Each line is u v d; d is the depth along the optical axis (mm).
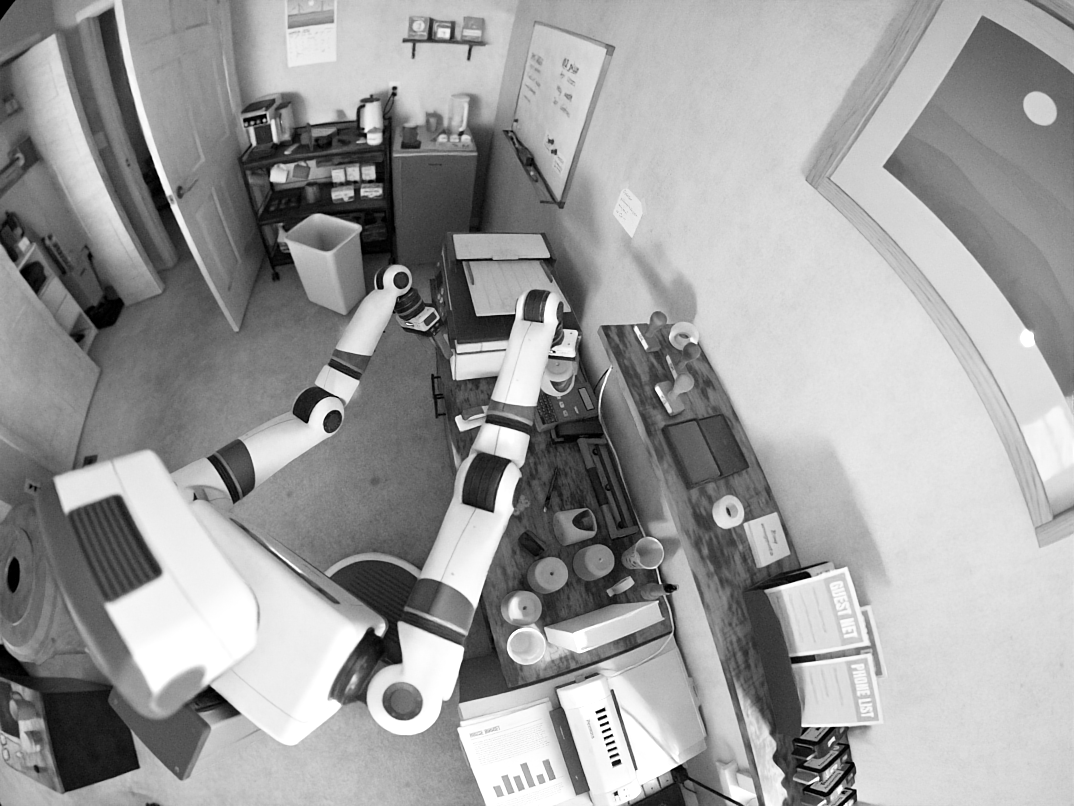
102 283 1534
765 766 324
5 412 521
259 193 1772
